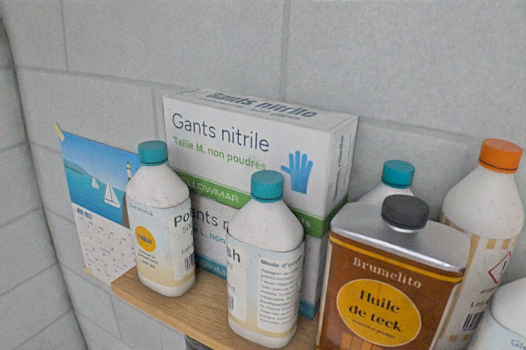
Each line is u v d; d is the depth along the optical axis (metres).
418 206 0.303
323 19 0.440
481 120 0.395
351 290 0.330
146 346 0.977
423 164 0.445
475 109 0.394
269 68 0.498
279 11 0.463
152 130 0.653
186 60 0.561
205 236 0.486
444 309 0.290
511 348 0.259
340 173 0.386
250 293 0.375
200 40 0.536
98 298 1.014
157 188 0.406
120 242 0.836
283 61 0.485
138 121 0.663
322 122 0.365
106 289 0.965
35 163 0.922
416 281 0.292
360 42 0.429
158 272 0.449
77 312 1.147
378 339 0.333
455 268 0.274
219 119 0.405
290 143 0.365
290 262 0.349
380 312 0.321
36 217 0.973
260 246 0.346
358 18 0.420
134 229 0.442
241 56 0.513
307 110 0.406
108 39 0.627
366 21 0.417
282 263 0.347
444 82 0.400
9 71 0.814
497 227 0.317
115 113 0.686
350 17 0.424
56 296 1.081
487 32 0.360
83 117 0.741
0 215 0.871
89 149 0.766
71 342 1.165
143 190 0.409
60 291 1.093
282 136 0.368
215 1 0.501
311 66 0.469
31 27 0.732
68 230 0.953
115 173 0.750
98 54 0.653
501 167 0.316
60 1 0.658
